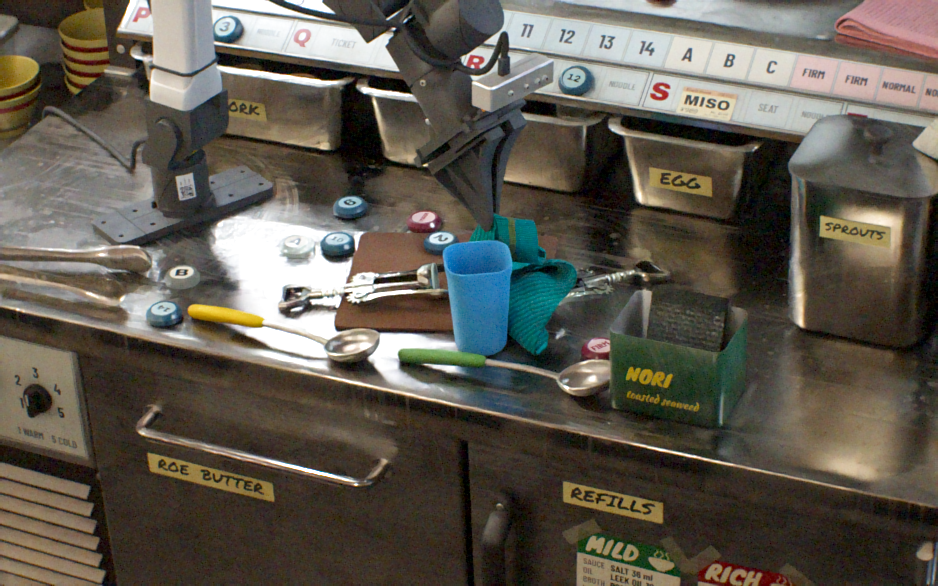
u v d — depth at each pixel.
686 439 1.966
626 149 2.312
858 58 2.270
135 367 2.207
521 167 2.381
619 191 2.384
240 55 2.729
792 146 2.463
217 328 2.167
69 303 2.221
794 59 2.286
